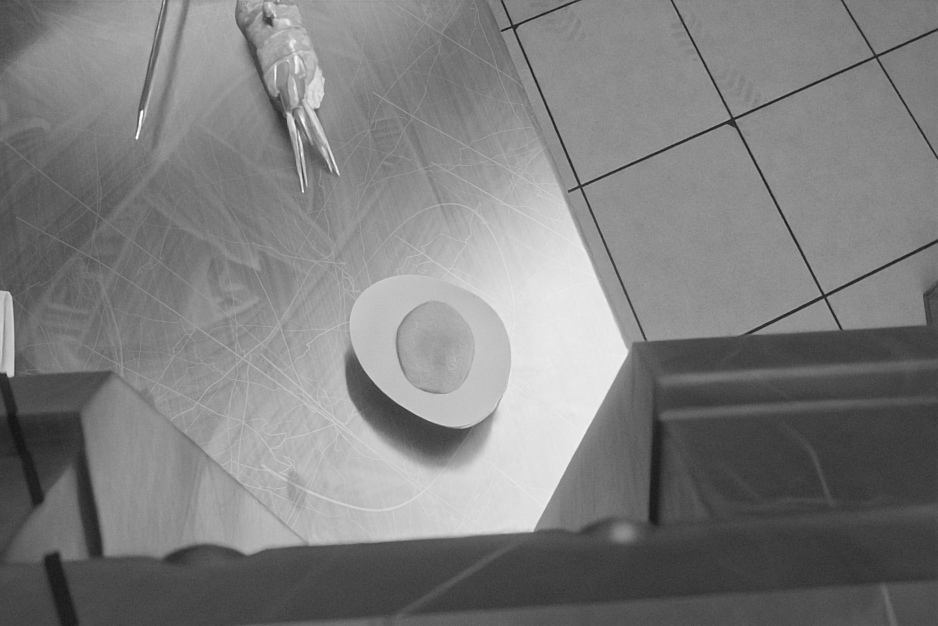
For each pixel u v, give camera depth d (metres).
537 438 0.281
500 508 0.273
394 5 0.347
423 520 0.272
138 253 0.306
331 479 0.276
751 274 1.311
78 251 0.306
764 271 1.313
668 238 1.333
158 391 0.287
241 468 0.278
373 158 0.320
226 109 0.328
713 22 1.485
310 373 0.290
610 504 0.059
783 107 1.421
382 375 0.271
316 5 0.347
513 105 0.329
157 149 0.322
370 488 0.275
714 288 1.302
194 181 0.317
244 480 0.276
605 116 1.415
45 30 0.342
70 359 0.292
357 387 0.288
